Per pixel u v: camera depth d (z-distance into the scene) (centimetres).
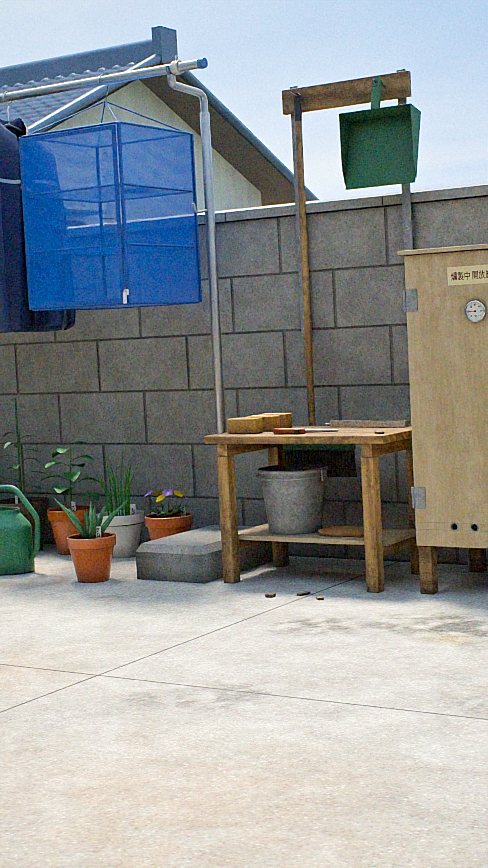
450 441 393.0
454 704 286.3
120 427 515.4
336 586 421.6
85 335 520.4
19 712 297.5
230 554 434.6
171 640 359.4
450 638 345.4
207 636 361.9
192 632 367.7
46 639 368.4
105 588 438.3
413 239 445.8
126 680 320.3
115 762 259.2
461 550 446.6
